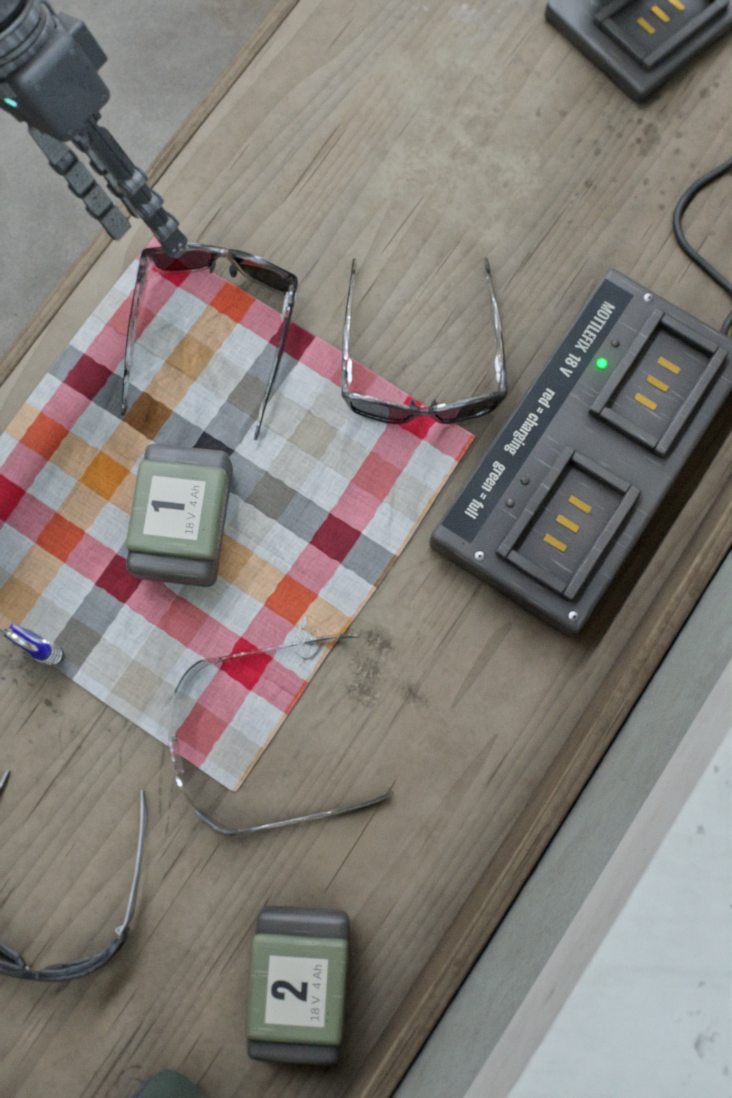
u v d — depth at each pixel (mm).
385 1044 821
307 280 1005
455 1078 647
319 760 919
